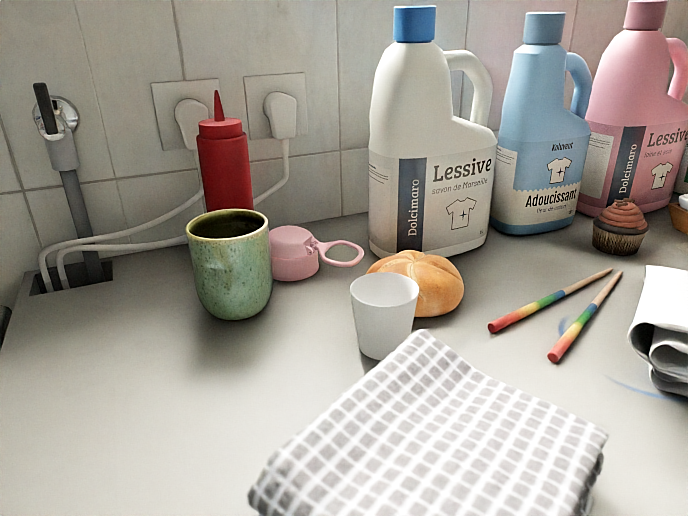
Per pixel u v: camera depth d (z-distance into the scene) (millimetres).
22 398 426
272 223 736
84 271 645
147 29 576
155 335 503
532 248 663
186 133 603
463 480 264
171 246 687
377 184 593
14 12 524
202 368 457
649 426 386
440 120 554
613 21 827
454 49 735
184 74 611
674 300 437
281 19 627
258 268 497
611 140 690
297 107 671
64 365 464
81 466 362
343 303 550
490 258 639
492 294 562
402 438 291
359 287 473
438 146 562
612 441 374
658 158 712
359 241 691
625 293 559
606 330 498
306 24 641
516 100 624
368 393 317
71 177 570
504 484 264
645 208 747
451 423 308
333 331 504
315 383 436
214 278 489
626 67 654
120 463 364
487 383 346
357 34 672
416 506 251
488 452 283
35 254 627
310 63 663
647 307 419
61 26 544
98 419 403
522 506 252
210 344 488
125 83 589
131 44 576
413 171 565
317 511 253
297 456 274
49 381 444
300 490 261
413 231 598
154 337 500
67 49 554
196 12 588
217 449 373
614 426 387
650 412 399
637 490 337
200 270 490
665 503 328
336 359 465
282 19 628
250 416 403
